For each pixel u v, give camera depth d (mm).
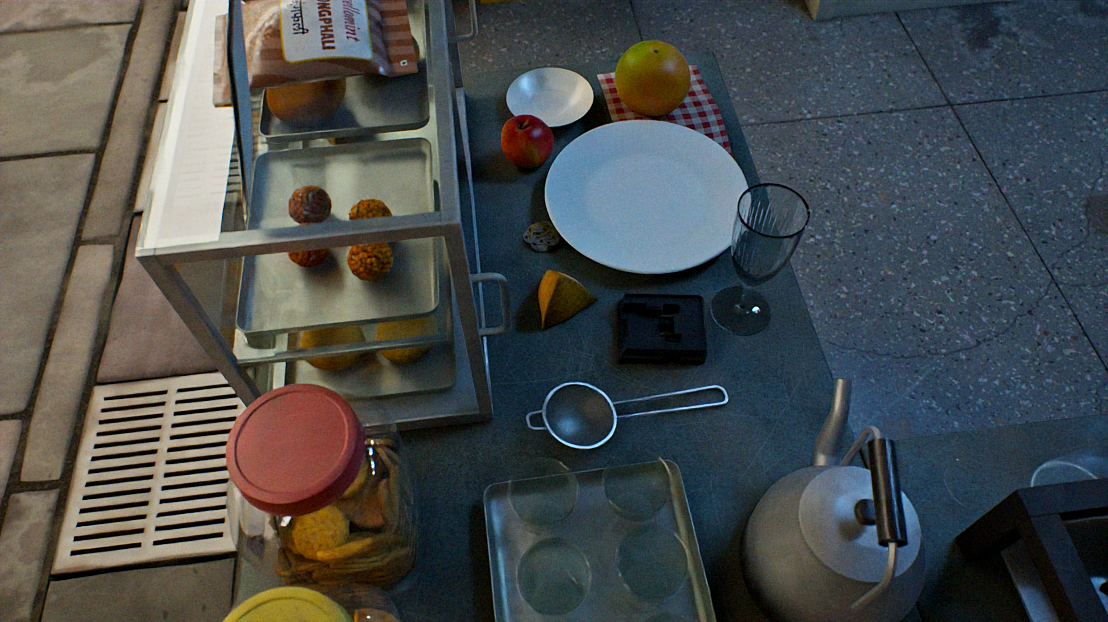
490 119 1122
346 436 600
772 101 2373
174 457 1757
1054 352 1876
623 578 762
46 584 1611
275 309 742
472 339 719
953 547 775
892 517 584
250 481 581
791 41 2528
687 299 914
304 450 594
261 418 610
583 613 744
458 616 745
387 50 683
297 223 801
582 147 1059
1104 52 2477
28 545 1651
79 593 1596
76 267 2059
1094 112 2328
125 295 2007
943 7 2615
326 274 764
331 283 758
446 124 643
